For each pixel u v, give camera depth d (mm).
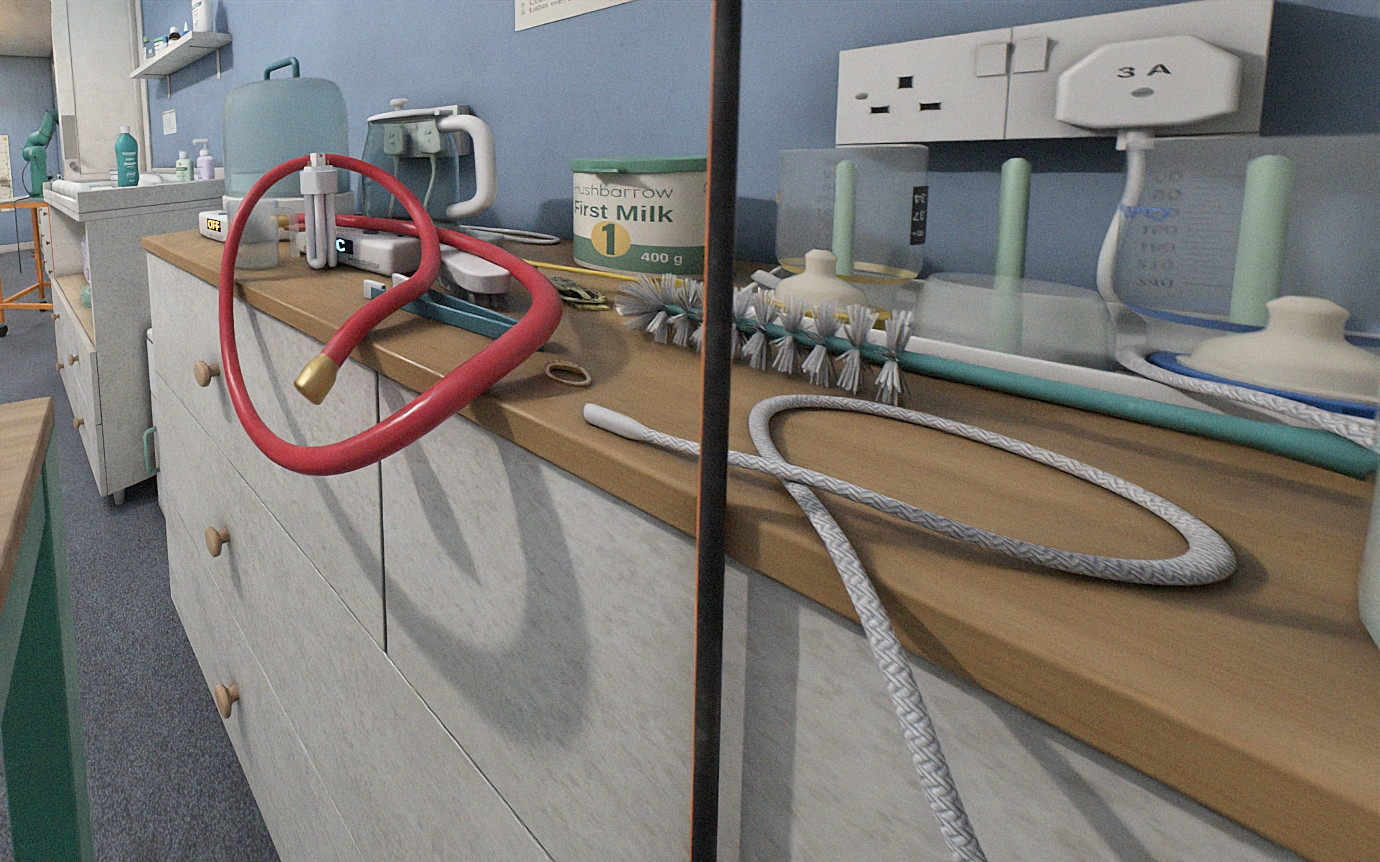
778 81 433
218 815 628
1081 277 319
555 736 232
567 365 264
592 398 236
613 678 206
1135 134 279
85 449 1346
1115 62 279
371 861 377
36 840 244
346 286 452
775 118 437
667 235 404
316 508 405
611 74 548
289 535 453
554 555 225
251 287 469
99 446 1144
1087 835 114
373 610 348
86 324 1295
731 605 169
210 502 635
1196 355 198
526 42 630
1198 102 261
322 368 305
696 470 182
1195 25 270
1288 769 93
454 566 278
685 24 487
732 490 171
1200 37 269
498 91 670
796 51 422
